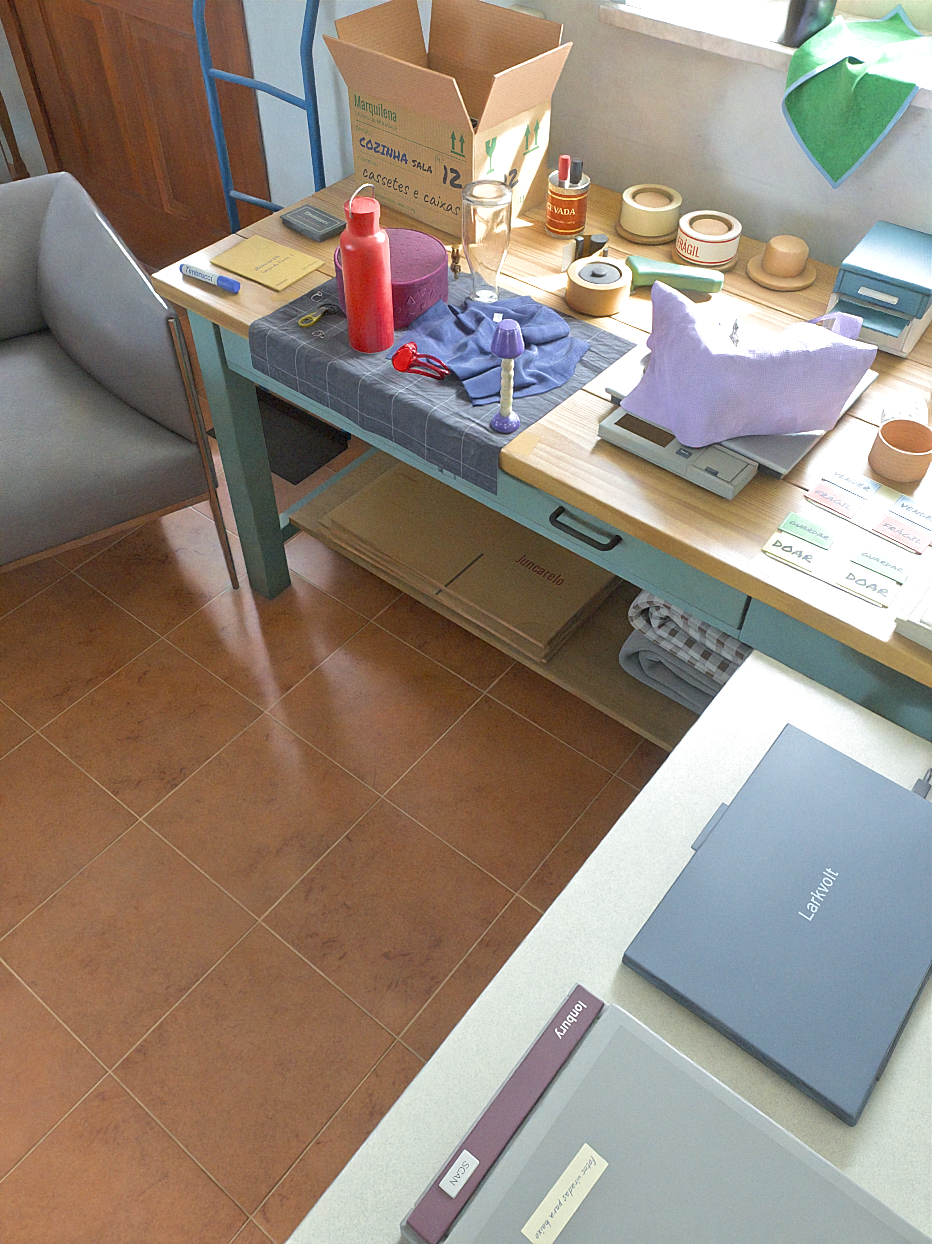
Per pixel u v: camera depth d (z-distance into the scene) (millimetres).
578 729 2063
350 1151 1527
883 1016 916
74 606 2280
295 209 1855
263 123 2546
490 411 1466
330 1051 1626
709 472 1336
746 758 1133
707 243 1704
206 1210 1472
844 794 1076
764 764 1101
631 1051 868
